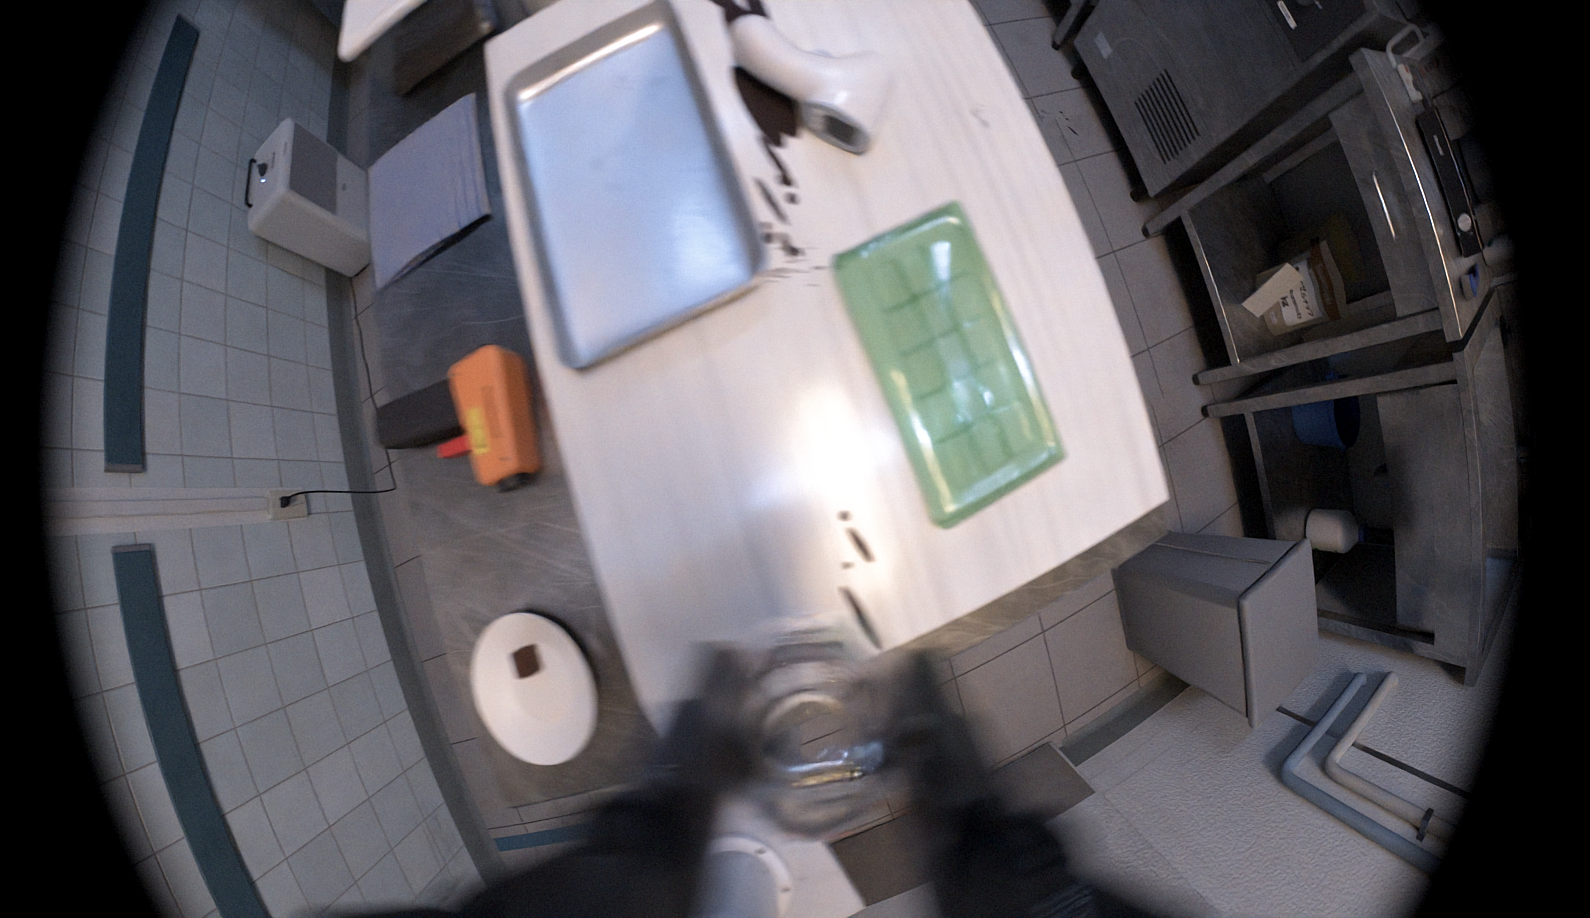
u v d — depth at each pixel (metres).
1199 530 1.149
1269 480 0.953
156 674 0.382
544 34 0.327
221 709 0.522
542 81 0.318
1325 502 0.942
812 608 0.303
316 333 1.085
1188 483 1.156
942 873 0.055
